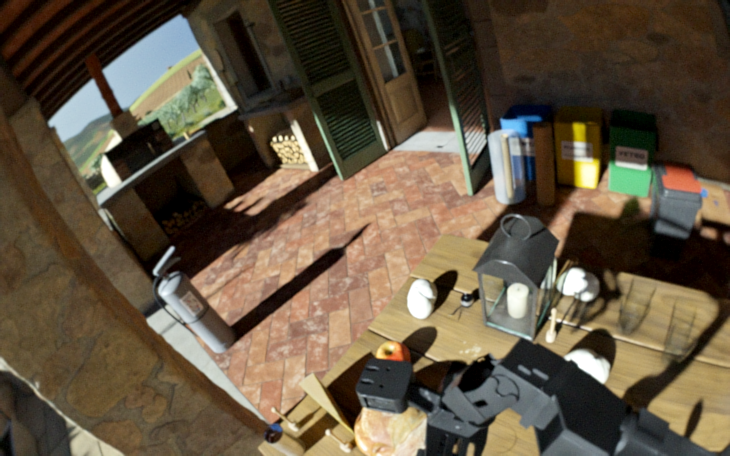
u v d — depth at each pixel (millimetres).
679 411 382
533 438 508
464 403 244
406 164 3348
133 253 3850
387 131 3667
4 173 396
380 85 3392
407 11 7140
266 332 2082
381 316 898
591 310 669
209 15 4105
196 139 3853
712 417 309
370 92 3398
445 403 262
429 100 4940
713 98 1217
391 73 3589
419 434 527
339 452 620
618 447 150
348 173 3500
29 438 1545
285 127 4775
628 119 1830
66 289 548
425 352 760
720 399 322
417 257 2185
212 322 1955
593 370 510
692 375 417
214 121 5130
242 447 971
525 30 1986
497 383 216
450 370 342
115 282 2511
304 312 2122
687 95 1391
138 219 3556
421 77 6501
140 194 3516
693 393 387
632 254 1532
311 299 2201
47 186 1922
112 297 762
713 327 454
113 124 3266
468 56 2211
